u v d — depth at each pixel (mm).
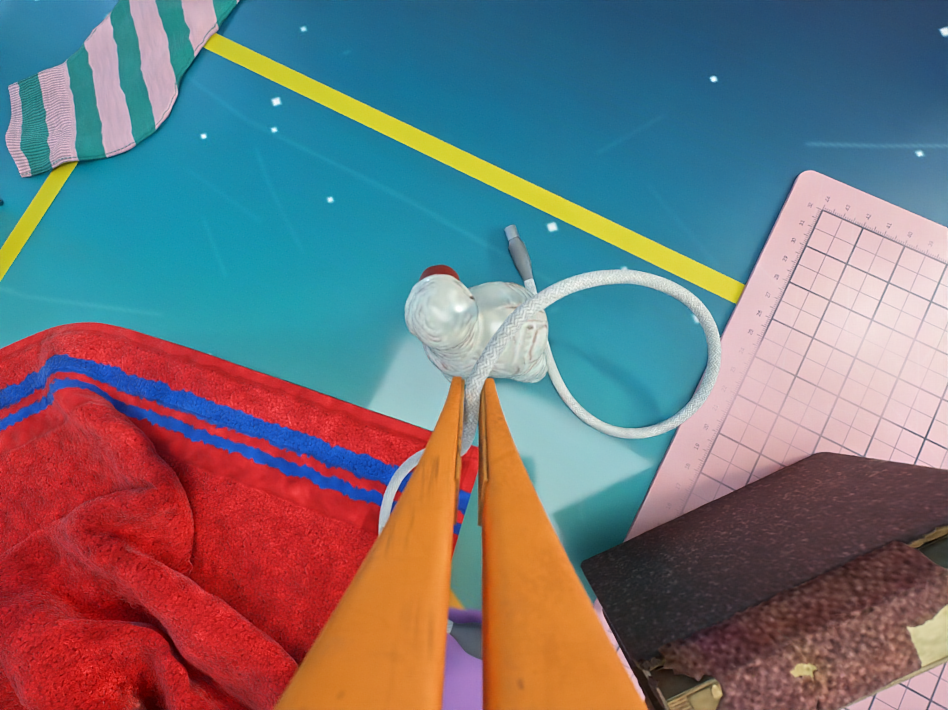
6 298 250
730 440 215
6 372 240
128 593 216
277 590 217
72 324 241
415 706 58
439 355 177
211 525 223
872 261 223
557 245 236
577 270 233
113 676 202
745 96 241
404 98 252
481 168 244
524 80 249
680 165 238
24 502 230
